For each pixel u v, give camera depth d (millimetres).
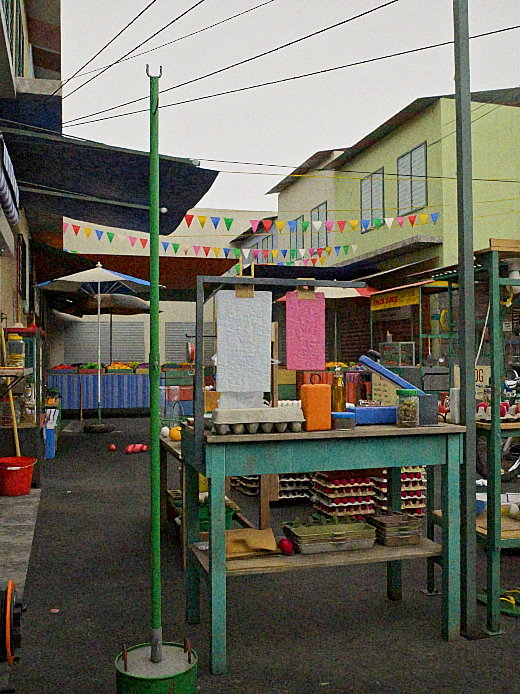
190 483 2460
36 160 5694
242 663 2129
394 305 8290
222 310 2137
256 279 2141
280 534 3710
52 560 3237
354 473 2745
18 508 4373
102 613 2556
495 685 1960
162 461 3815
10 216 4630
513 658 2137
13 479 4748
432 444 2275
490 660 2126
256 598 2715
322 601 2675
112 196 6667
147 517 4125
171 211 6952
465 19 2380
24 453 5076
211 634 2057
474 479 2353
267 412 2104
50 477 5535
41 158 5609
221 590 2061
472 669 2066
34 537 3659
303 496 4369
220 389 2135
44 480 5397
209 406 7199
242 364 2154
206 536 3095
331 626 2422
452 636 2275
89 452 7024
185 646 1859
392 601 2667
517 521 2569
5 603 1990
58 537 3660
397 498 2684
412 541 2411
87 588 2839
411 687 1958
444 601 2297
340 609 2587
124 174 5605
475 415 2359
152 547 1801
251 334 2163
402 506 4037
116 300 13789
